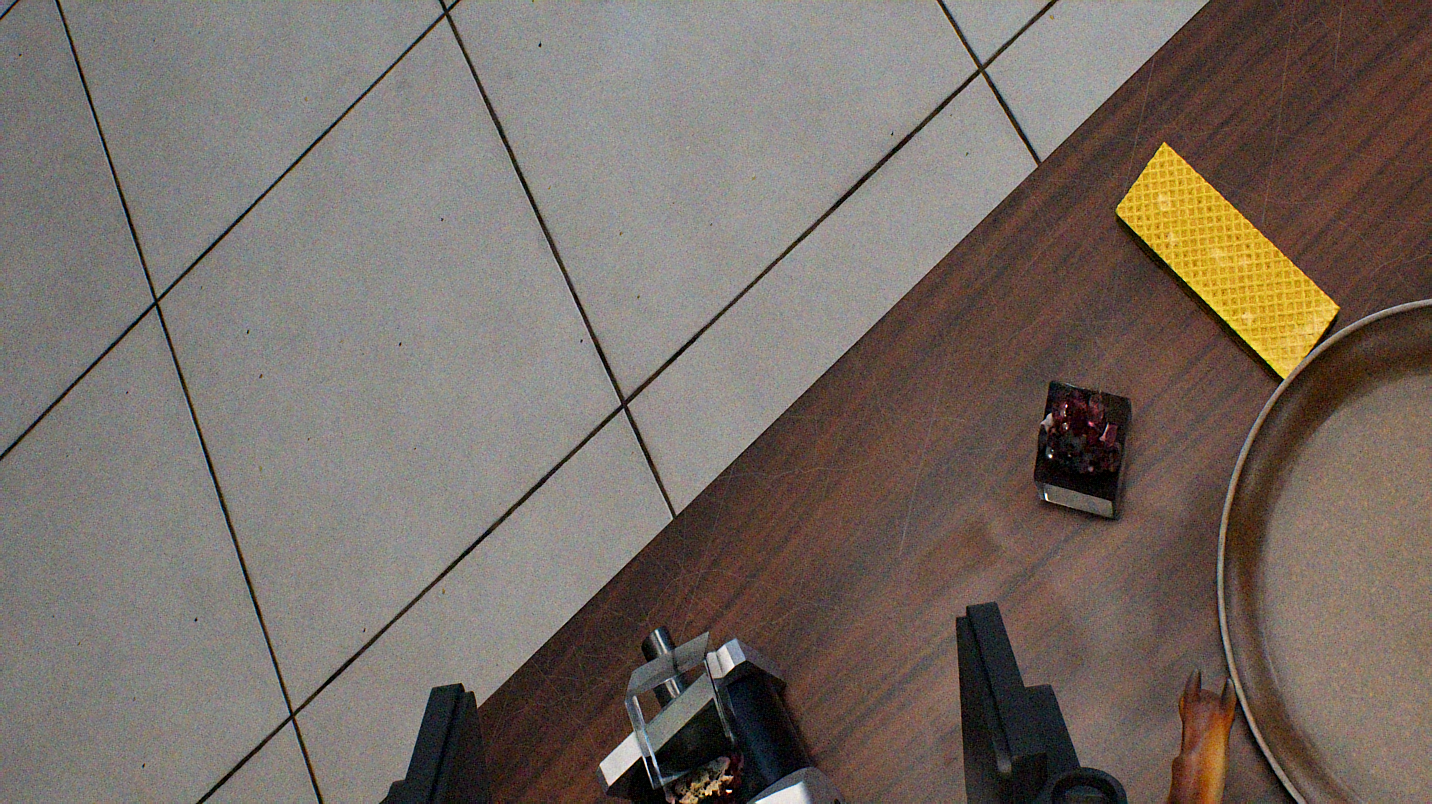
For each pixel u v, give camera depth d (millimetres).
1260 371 665
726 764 614
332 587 1688
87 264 1928
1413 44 673
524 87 1748
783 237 1587
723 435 1561
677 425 1582
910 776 680
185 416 1816
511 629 1597
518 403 1656
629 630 744
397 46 1828
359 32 1854
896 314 731
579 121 1710
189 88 1933
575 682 748
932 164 1545
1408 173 661
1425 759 603
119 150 1952
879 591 704
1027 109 1522
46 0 2063
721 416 1566
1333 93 681
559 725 746
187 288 1860
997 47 1549
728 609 728
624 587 750
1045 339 703
